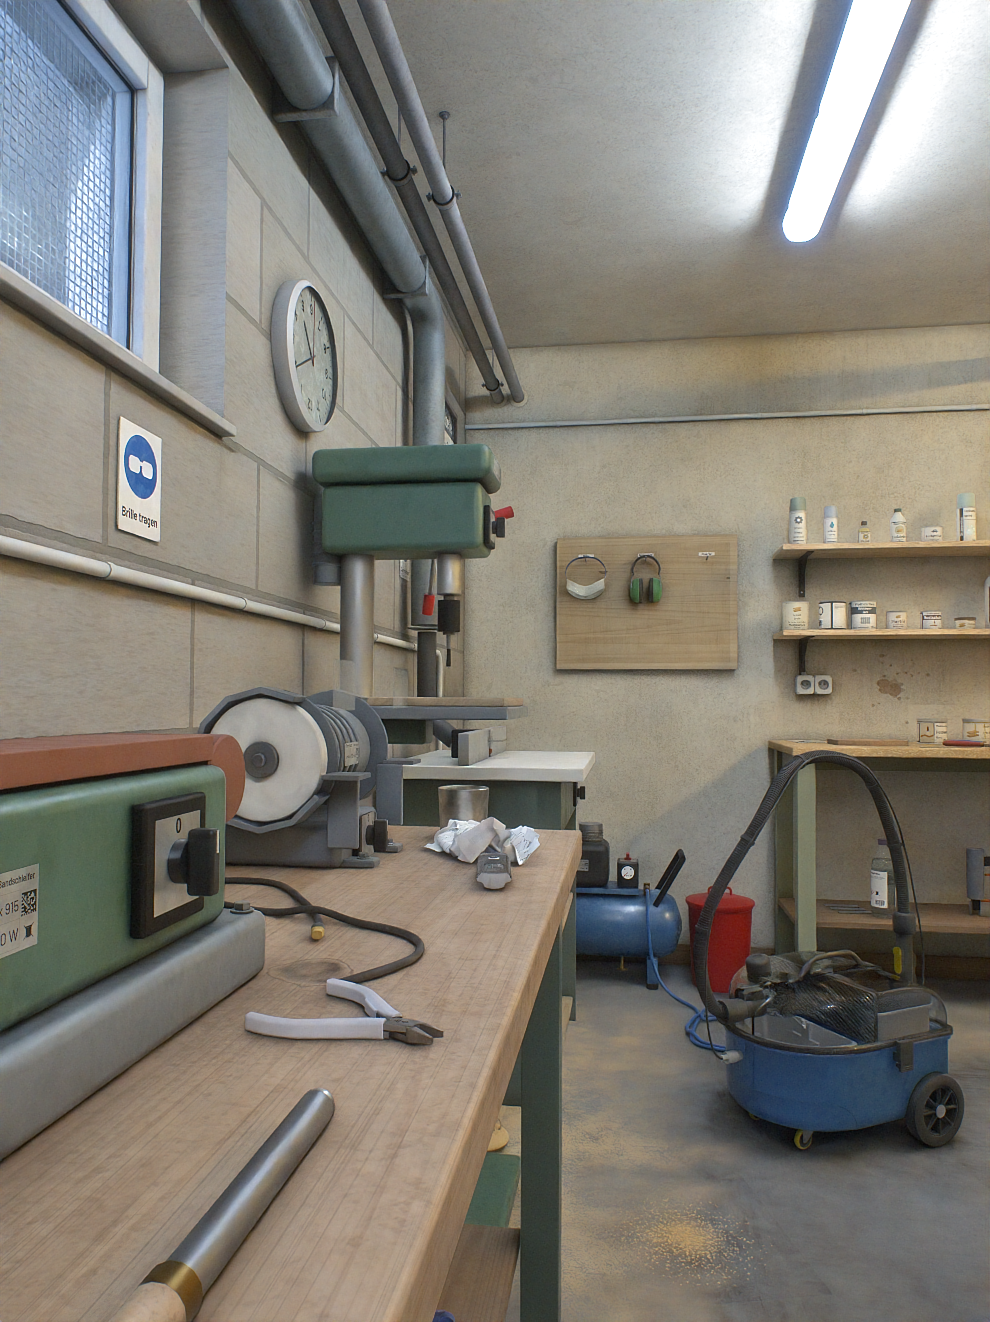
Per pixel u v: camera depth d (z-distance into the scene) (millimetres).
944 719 3363
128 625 1274
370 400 2455
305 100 1739
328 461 1886
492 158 2497
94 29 1378
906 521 3590
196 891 573
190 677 1453
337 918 867
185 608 1437
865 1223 1849
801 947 3089
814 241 2937
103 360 1213
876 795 2390
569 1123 2279
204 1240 329
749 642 3664
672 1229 1825
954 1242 1786
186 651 1440
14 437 1038
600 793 3732
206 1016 614
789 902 3433
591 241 2945
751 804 3642
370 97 1900
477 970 722
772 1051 2119
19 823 447
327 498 1900
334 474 1886
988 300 3361
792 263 3086
